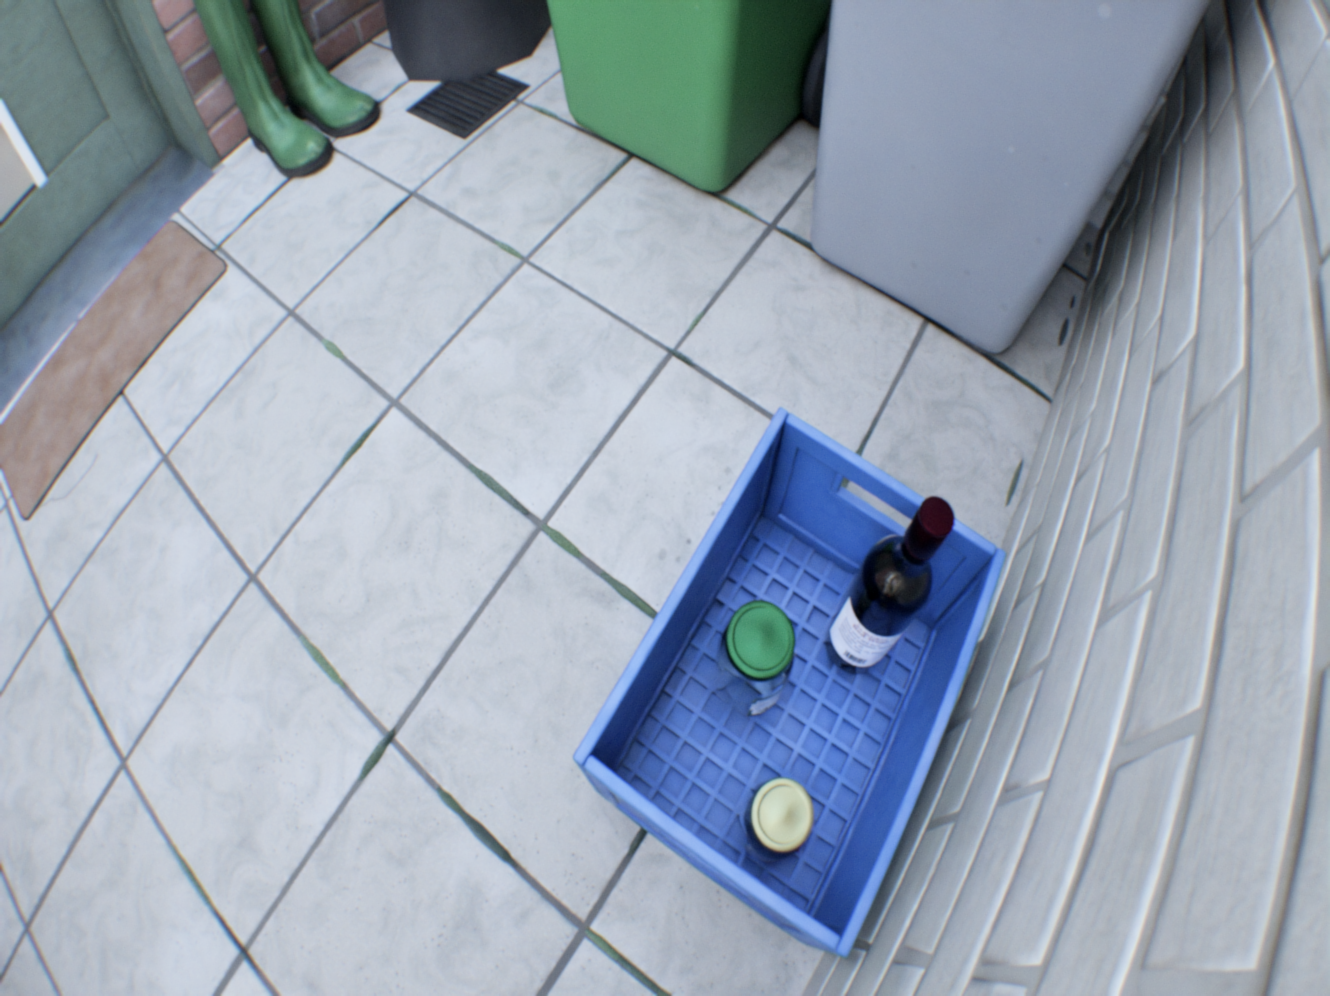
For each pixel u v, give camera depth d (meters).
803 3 0.974
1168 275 0.567
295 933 0.637
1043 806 0.358
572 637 0.803
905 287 0.985
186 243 1.104
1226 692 0.230
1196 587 0.298
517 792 0.723
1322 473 0.215
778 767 0.728
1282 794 0.166
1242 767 0.196
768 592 0.826
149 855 0.653
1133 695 0.321
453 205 1.132
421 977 0.629
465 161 1.188
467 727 0.753
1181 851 0.210
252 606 0.805
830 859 0.685
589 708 0.767
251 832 0.681
